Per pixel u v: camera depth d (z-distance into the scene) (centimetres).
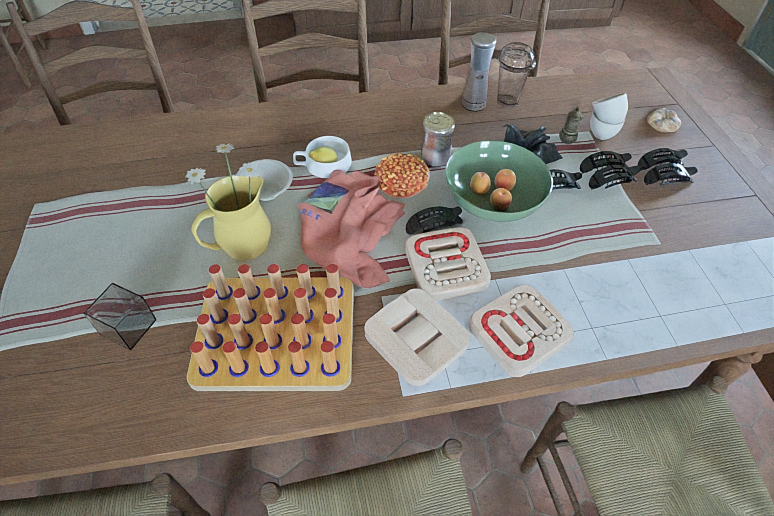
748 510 110.8
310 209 117.1
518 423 169.0
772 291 109.4
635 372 98.5
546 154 133.8
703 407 125.9
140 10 161.1
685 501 111.8
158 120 141.6
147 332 100.8
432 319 100.5
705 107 279.7
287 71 291.8
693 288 109.5
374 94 150.3
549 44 315.8
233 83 283.9
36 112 266.7
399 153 131.6
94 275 108.8
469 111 146.2
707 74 300.6
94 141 135.9
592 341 101.3
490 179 127.4
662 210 123.9
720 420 123.4
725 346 101.0
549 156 133.9
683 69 303.0
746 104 282.9
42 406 90.8
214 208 105.9
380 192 125.5
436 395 94.0
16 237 115.0
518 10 306.6
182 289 107.0
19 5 280.0
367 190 122.7
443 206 123.0
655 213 123.2
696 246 117.0
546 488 156.4
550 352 96.8
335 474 115.7
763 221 122.4
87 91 175.1
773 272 112.6
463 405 94.1
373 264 111.6
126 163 130.7
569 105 149.1
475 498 154.4
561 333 99.5
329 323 91.7
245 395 93.3
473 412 171.2
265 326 91.8
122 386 93.7
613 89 154.8
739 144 260.7
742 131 267.5
